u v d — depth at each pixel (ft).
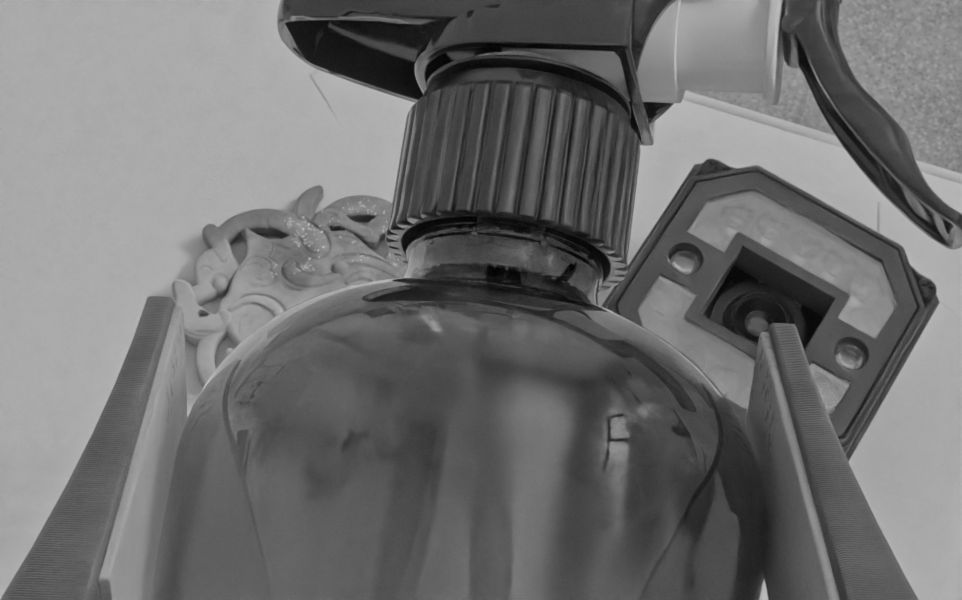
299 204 1.615
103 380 1.563
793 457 0.716
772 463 0.755
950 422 1.590
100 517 0.653
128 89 1.674
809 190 1.671
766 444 0.769
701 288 1.452
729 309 1.501
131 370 0.737
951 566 1.544
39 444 1.538
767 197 1.488
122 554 0.654
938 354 1.615
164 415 0.746
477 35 0.801
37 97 1.665
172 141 1.655
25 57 1.681
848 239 1.476
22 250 1.606
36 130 1.652
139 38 1.695
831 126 0.824
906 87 4.170
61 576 0.623
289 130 1.666
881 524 1.551
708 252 1.465
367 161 1.658
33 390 1.557
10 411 1.548
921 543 1.546
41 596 0.614
